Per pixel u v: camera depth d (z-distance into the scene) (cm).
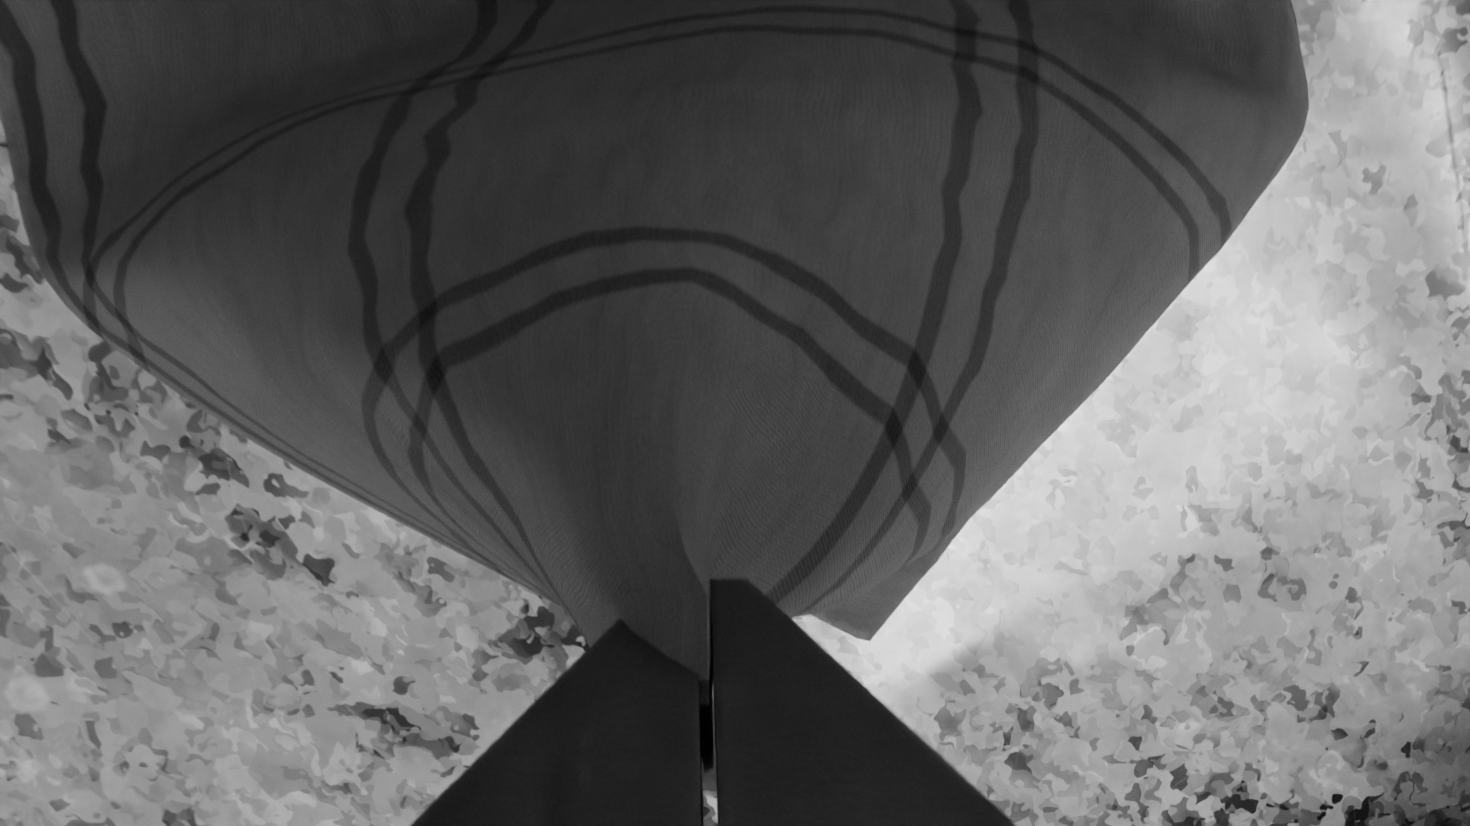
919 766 10.9
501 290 14.4
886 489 15.4
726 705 11.5
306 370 16.6
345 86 20.0
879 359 15.2
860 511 15.1
